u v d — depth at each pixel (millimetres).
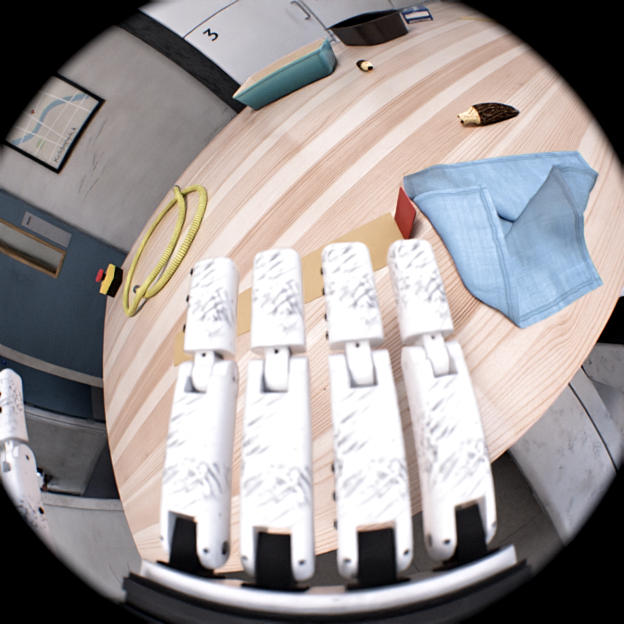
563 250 111
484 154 167
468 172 170
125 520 827
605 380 194
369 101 280
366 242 212
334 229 237
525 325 123
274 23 452
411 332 63
